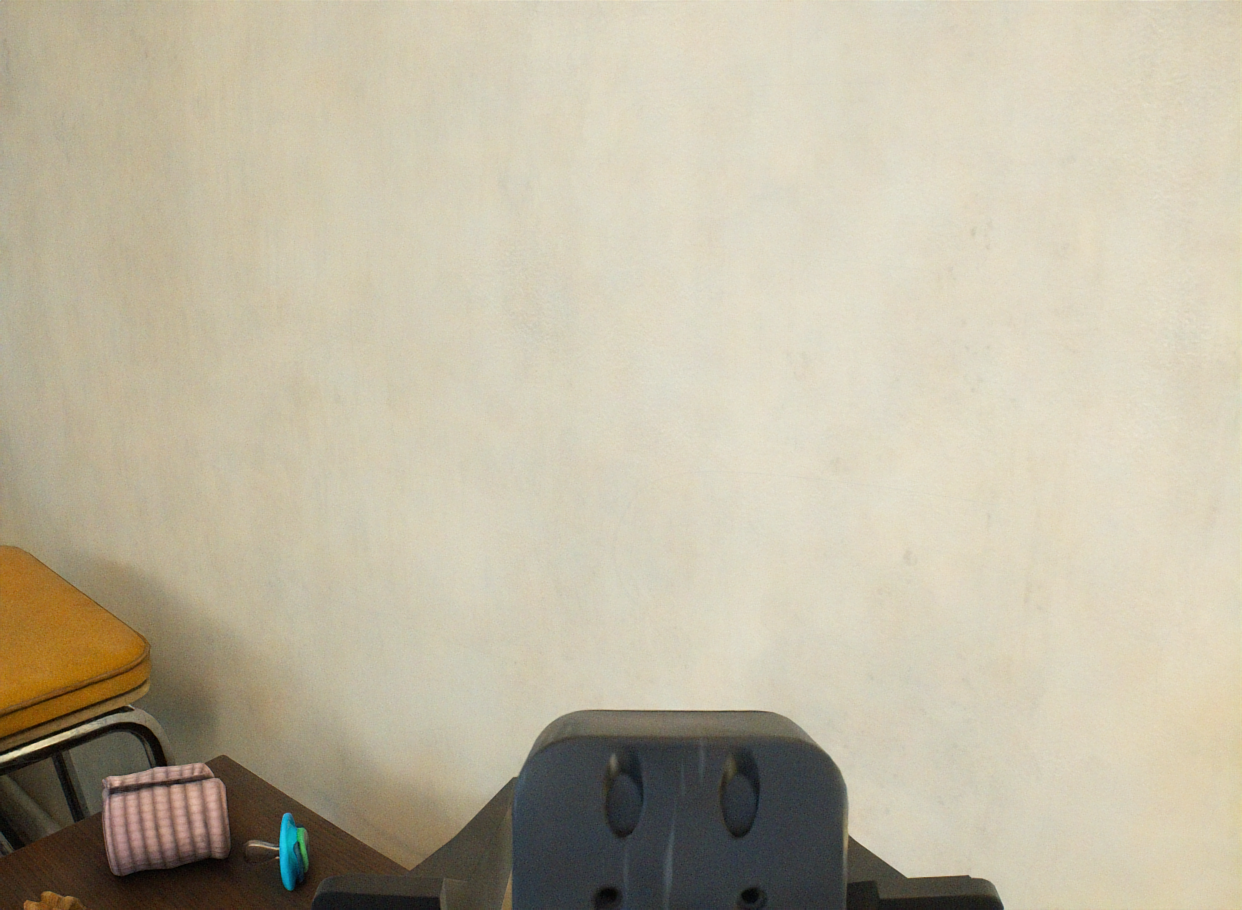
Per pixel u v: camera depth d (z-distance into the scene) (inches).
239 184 29.04
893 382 18.39
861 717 20.29
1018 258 16.51
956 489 18.09
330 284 27.36
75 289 37.15
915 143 17.12
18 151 38.33
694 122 19.64
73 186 35.72
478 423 25.02
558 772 5.38
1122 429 16.07
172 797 24.31
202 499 34.13
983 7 15.85
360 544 29.03
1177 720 16.40
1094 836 17.72
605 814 5.36
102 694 29.00
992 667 18.35
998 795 18.78
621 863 5.33
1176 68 14.29
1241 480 15.04
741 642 21.70
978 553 18.08
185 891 23.85
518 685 26.27
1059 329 16.36
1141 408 15.80
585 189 21.56
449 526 26.50
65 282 37.61
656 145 20.27
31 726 27.61
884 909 8.04
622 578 23.31
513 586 25.54
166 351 33.59
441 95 23.45
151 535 37.22
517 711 26.53
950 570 18.48
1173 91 14.40
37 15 35.32
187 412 33.53
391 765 30.70
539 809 5.36
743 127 19.03
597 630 24.14
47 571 35.43
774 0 18.04
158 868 24.08
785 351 19.58
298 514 30.64
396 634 28.95
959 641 18.66
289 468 30.41
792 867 5.33
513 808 5.37
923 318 17.77
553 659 25.26
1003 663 18.20
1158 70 14.46
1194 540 15.69
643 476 22.31
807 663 20.81
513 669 26.24
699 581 22.02
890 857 20.56
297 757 34.17
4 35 37.46
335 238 26.84
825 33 17.61
